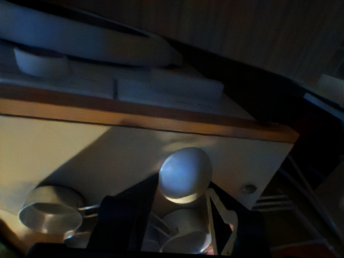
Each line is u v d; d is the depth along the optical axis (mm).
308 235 1015
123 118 166
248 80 1033
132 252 92
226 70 961
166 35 186
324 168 1624
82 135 166
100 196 224
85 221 228
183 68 490
